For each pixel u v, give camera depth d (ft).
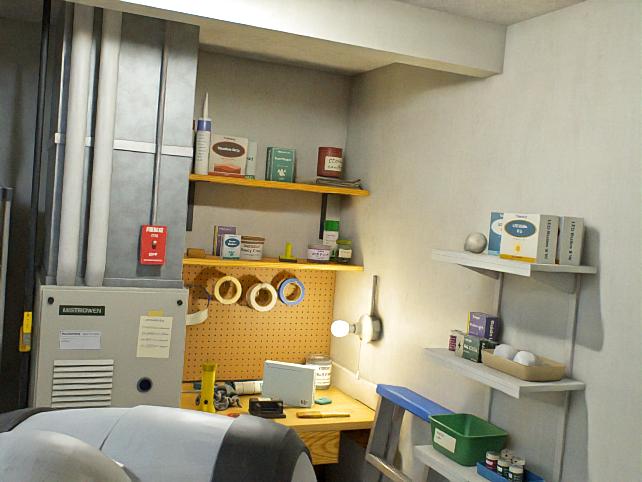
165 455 1.193
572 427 5.772
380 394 7.909
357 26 6.191
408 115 8.469
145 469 1.177
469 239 6.332
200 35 8.247
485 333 6.525
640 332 5.210
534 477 5.892
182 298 7.210
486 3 6.184
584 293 5.735
